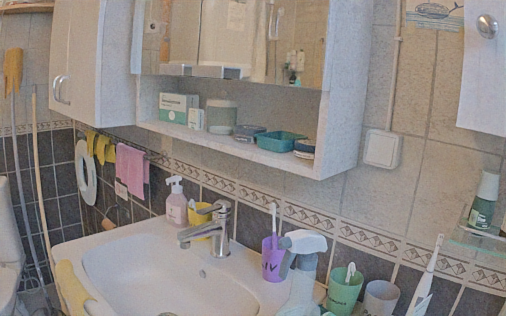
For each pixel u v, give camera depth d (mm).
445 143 537
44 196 1664
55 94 1066
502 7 305
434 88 536
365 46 582
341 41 510
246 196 884
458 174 527
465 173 517
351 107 584
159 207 1194
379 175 633
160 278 923
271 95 765
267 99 774
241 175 885
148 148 1186
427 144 560
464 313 526
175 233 953
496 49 329
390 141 578
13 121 1359
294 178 772
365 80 609
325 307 662
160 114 938
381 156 591
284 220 809
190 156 1021
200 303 832
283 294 712
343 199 694
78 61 956
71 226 1832
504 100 334
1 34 1246
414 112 568
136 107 914
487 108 352
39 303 1539
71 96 1031
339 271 672
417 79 554
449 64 509
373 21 590
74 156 1776
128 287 862
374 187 643
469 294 521
